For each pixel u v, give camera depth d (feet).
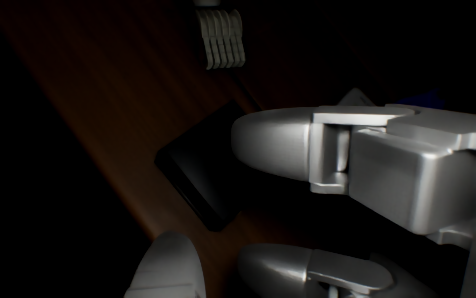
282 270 0.365
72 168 3.525
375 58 1.232
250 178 0.767
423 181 0.203
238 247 0.832
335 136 0.322
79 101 0.813
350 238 0.904
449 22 1.476
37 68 0.804
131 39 0.914
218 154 0.758
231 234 0.837
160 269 0.227
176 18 0.987
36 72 0.801
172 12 0.989
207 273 0.787
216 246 0.815
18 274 3.078
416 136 0.222
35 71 0.801
